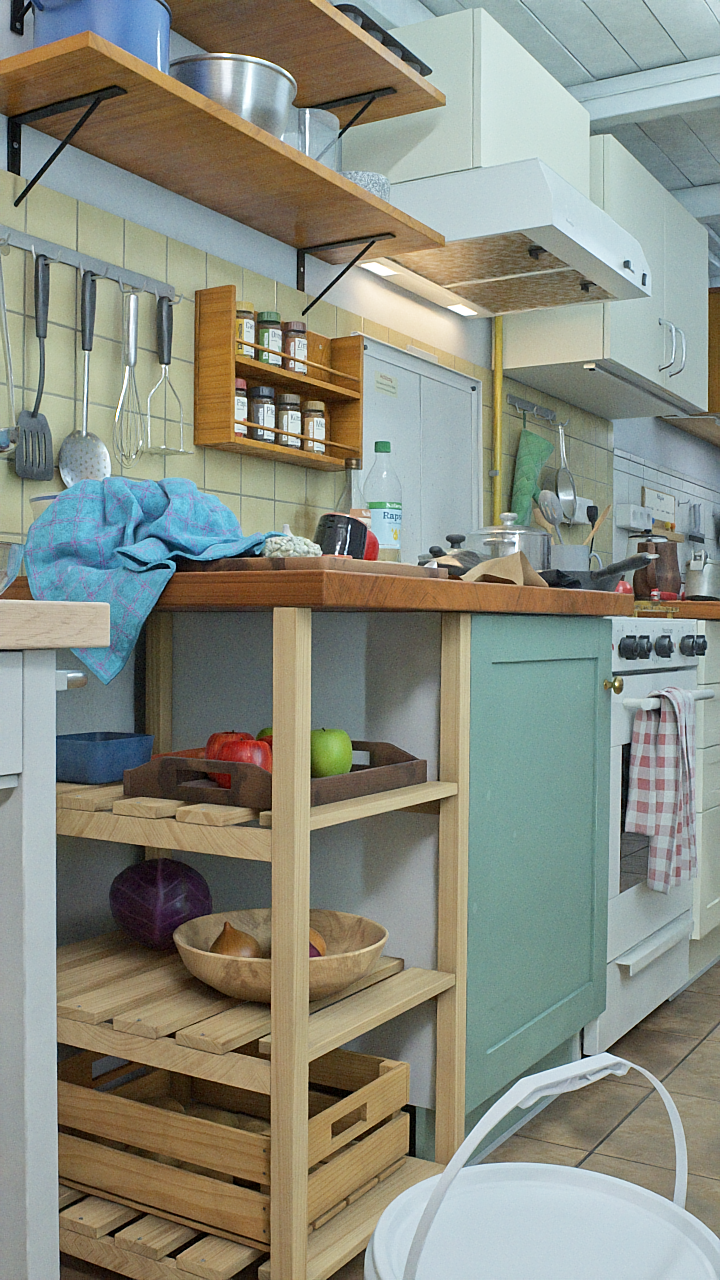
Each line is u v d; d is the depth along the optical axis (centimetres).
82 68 163.7
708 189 384.9
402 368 275.8
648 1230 111.0
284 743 140.6
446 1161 176.9
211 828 146.1
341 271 259.3
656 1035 261.8
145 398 206.4
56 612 118.9
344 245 240.9
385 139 253.0
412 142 249.7
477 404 308.4
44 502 164.6
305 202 217.3
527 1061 198.7
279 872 141.2
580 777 218.2
